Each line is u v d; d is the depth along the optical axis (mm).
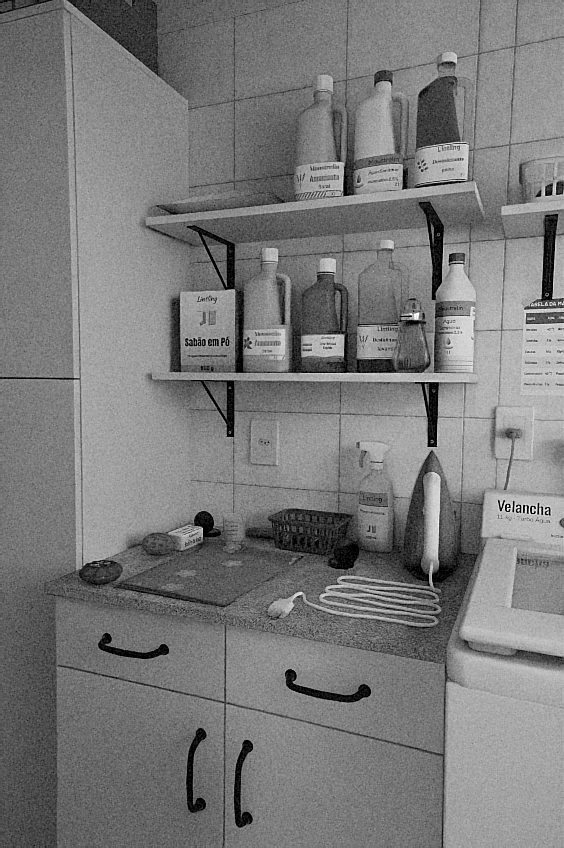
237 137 1600
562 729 758
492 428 1407
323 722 1024
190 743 1127
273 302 1461
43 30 1244
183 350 1559
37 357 1308
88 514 1331
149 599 1126
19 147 1287
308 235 1521
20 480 1348
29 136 1276
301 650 1031
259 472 1639
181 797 1142
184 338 1556
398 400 1485
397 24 1431
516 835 788
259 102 1570
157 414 1558
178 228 1466
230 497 1677
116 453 1411
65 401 1288
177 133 1601
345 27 1476
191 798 1084
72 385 1278
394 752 981
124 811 1194
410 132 1434
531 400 1372
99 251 1334
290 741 1050
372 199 1238
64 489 1304
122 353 1418
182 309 1552
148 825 1174
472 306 1285
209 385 1679
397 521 1505
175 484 1649
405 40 1426
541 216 1194
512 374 1384
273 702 1058
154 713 1154
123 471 1438
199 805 1111
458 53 1385
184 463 1687
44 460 1319
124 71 1396
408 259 1454
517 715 777
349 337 1521
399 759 979
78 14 1259
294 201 1406
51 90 1247
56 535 1320
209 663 1101
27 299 1308
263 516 1643
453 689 805
